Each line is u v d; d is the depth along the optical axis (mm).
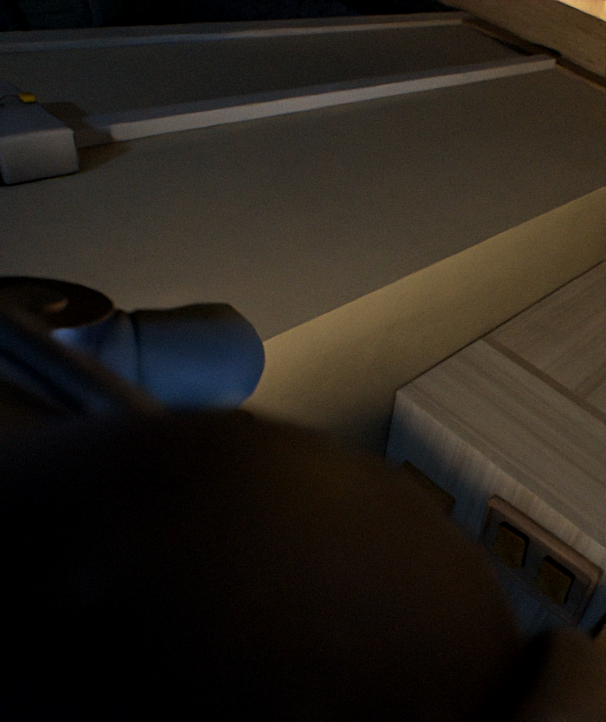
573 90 1362
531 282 998
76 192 675
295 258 681
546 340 986
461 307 853
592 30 1428
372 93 1048
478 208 863
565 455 814
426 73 1150
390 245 744
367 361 737
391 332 744
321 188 803
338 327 655
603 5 485
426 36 1396
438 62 1283
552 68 1439
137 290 586
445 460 829
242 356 88
